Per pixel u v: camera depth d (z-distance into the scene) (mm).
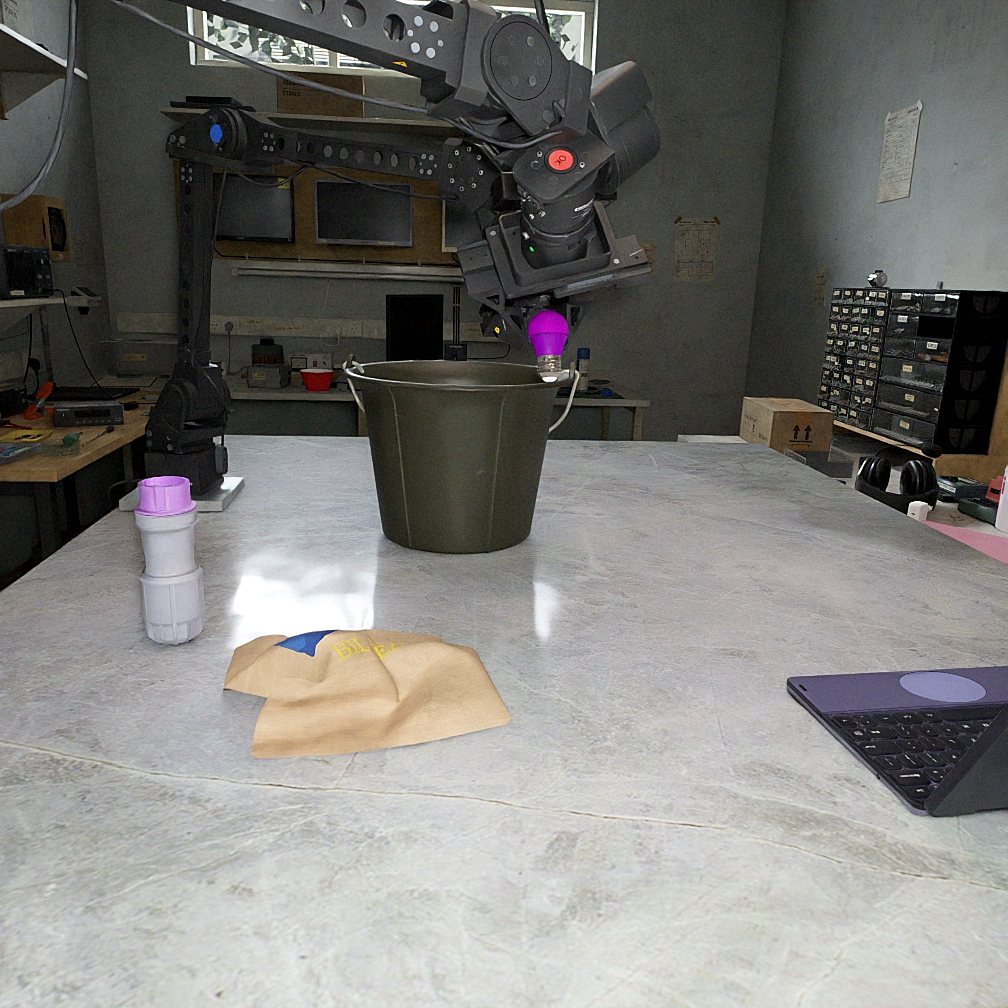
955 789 539
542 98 562
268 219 3588
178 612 787
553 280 680
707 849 537
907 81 2763
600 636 857
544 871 512
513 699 722
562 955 448
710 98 3775
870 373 2436
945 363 2107
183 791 578
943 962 453
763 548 1169
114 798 568
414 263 3822
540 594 967
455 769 616
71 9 467
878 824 568
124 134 3584
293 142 1040
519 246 692
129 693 709
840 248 3203
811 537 1229
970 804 558
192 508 781
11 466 1907
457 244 3685
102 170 3614
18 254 2450
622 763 631
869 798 597
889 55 2872
